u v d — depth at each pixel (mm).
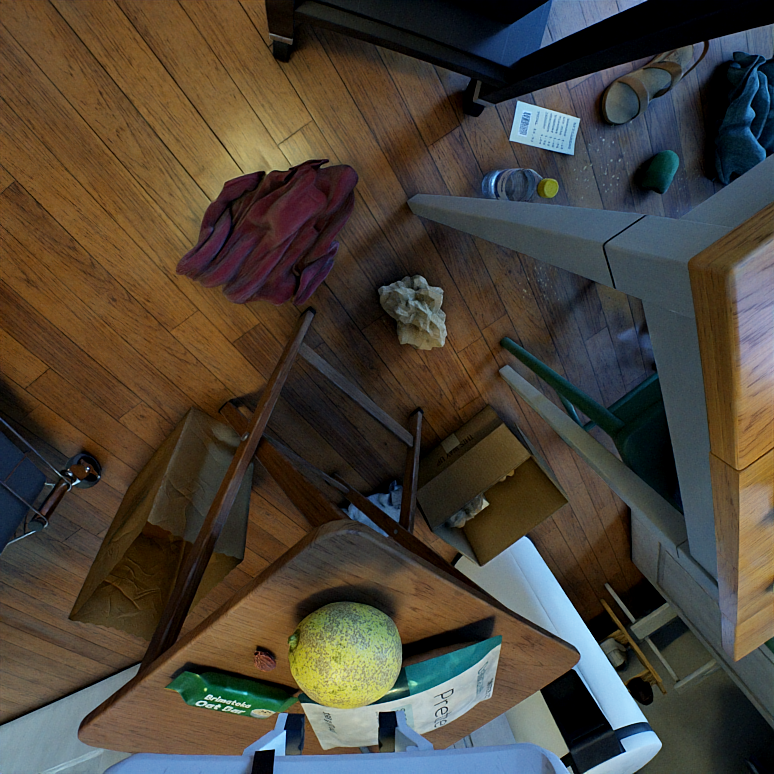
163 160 675
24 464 727
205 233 670
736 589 338
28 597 1049
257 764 154
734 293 162
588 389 1184
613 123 815
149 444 923
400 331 880
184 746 379
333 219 770
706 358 202
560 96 779
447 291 925
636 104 808
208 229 678
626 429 640
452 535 1054
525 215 408
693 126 873
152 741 361
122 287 754
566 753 851
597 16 721
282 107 682
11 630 1092
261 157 711
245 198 703
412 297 842
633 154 873
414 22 495
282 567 285
